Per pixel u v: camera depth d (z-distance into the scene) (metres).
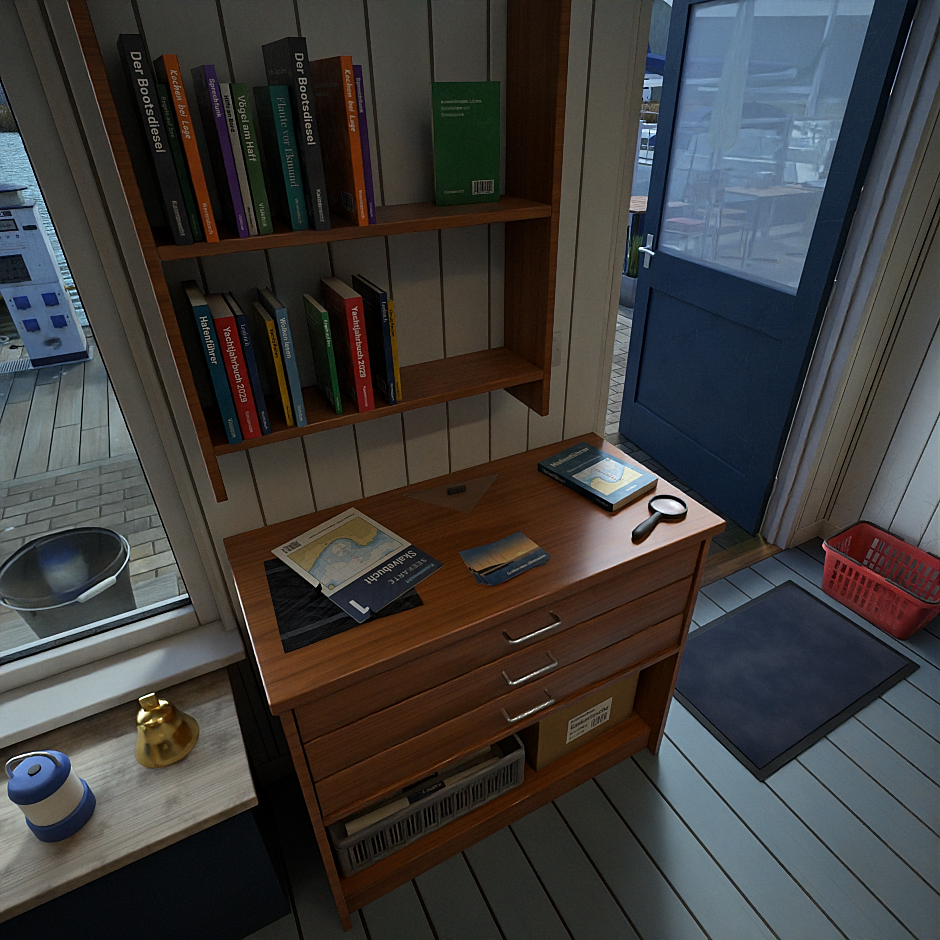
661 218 2.756
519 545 1.246
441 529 1.303
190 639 1.393
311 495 1.349
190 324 1.069
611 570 1.192
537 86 1.044
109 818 1.119
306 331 1.170
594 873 1.512
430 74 1.061
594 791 1.689
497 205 1.101
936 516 2.177
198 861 1.206
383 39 1.002
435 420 1.410
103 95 0.741
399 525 1.317
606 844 1.570
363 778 1.177
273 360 1.010
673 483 3.004
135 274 0.994
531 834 1.594
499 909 1.449
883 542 2.381
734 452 2.641
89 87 0.861
